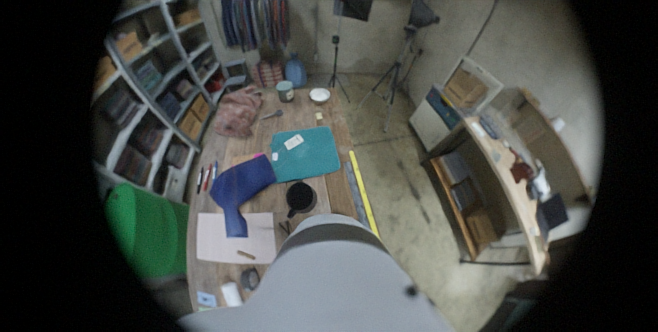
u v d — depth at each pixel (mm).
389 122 2014
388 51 2514
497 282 546
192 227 265
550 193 403
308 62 2330
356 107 2112
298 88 2222
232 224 317
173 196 664
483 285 585
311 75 2535
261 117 647
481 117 979
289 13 1558
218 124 554
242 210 374
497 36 809
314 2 1527
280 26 1285
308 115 710
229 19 1247
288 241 58
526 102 685
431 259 898
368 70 2811
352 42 2218
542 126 544
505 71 843
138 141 412
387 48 2452
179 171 826
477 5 870
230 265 241
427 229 1106
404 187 1399
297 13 1594
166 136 722
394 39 2308
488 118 985
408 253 950
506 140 908
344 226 66
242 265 256
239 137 557
